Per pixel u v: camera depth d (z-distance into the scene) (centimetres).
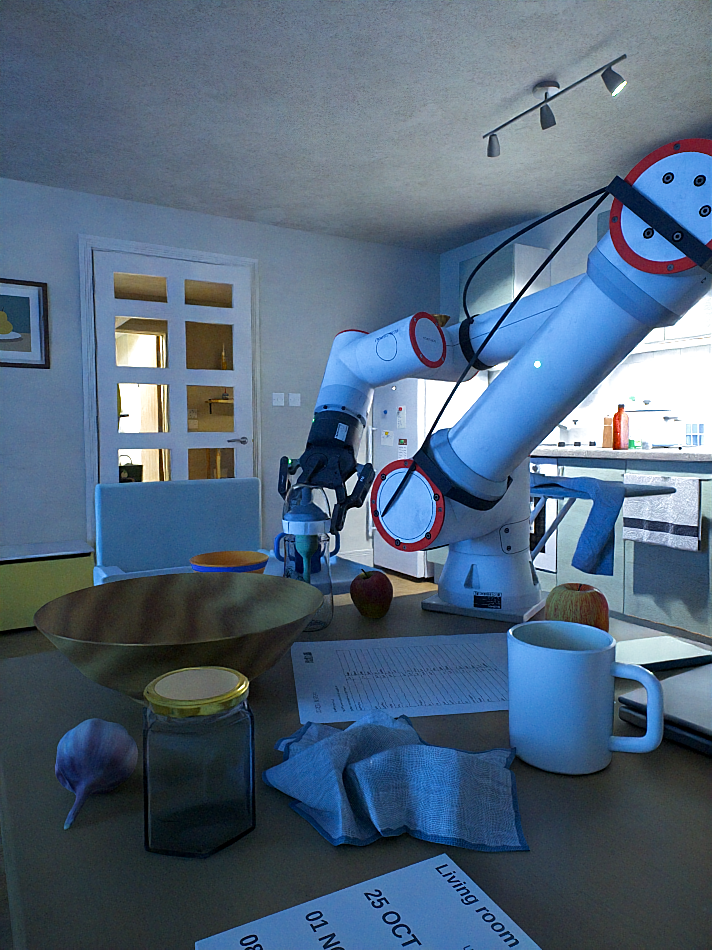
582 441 370.4
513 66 248.8
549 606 80.2
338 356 98.0
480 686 66.9
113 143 312.8
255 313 429.0
